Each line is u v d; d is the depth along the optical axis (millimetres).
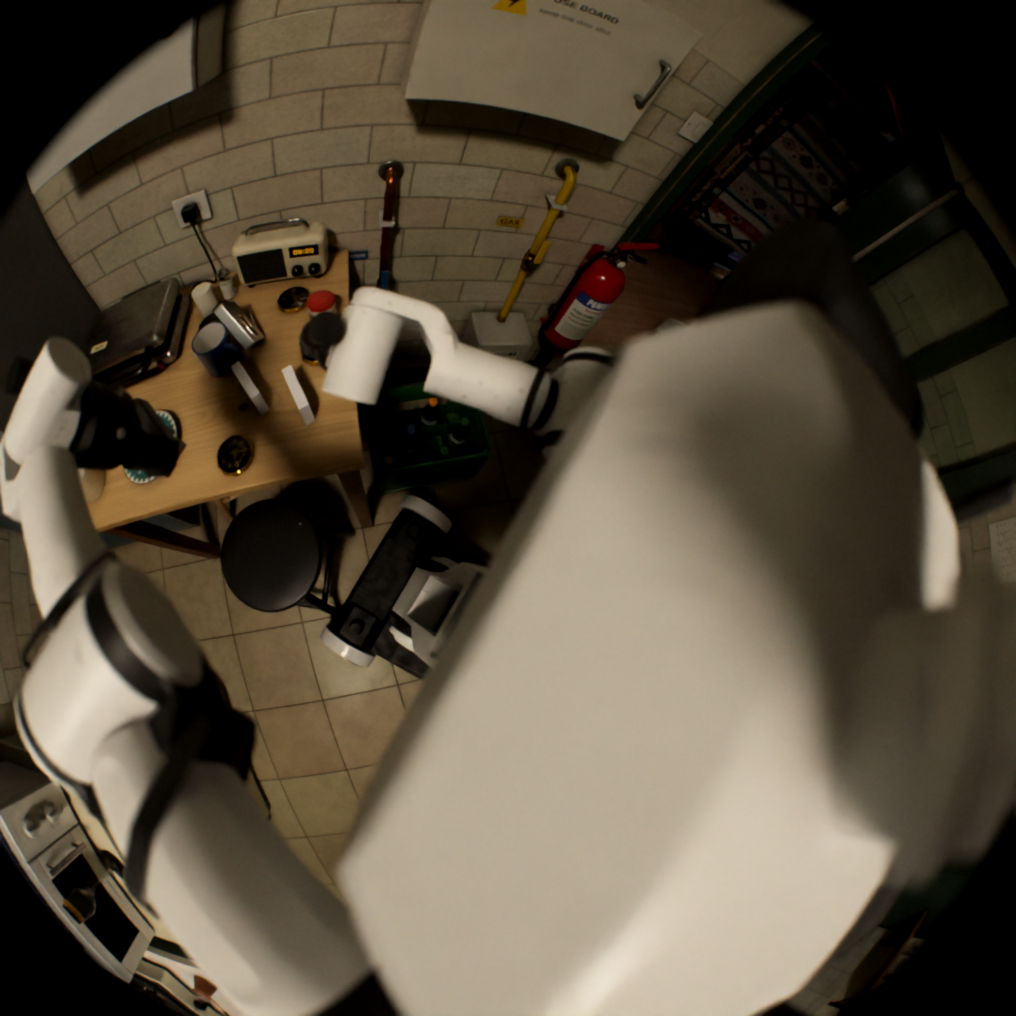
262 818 111
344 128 363
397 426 1414
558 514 79
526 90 297
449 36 169
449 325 340
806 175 930
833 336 68
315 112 299
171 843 60
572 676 58
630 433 80
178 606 1040
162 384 519
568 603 66
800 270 106
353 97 296
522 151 520
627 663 54
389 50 208
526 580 74
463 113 398
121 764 71
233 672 1074
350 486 795
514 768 53
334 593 1252
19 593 384
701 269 2442
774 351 69
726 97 286
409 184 561
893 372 110
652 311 2043
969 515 74
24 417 92
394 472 1140
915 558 54
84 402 163
